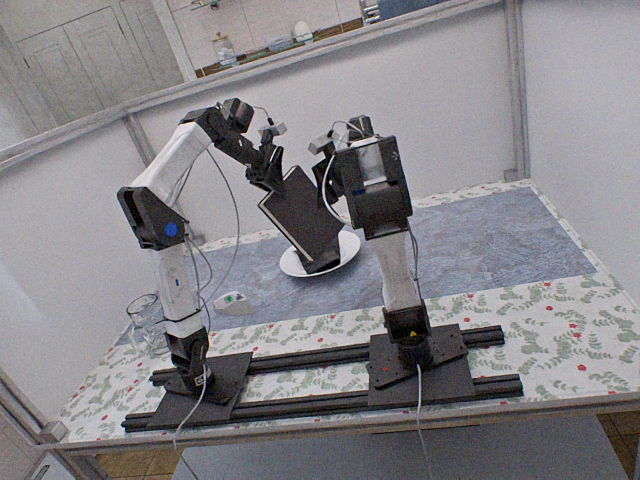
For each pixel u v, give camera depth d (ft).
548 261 3.461
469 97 4.604
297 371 3.172
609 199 2.935
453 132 4.815
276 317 3.857
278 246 5.150
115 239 4.577
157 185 2.615
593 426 3.871
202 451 4.889
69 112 13.245
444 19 4.251
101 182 4.526
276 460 4.510
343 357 3.063
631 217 2.671
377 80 4.621
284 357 3.214
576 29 2.938
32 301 3.494
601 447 3.690
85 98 12.982
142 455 6.100
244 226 5.769
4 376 3.029
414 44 4.399
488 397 2.490
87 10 11.670
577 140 3.297
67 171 4.101
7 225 3.400
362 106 4.781
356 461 4.241
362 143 2.249
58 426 3.230
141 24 11.756
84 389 3.721
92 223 4.296
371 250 4.433
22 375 3.294
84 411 3.457
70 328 3.809
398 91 4.655
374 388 2.670
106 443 3.133
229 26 6.088
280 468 4.412
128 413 3.288
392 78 4.593
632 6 2.221
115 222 4.625
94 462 3.580
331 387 2.939
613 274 3.097
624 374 2.396
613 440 4.453
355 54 4.512
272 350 3.468
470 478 3.782
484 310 3.178
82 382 3.823
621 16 2.344
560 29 3.210
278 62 4.534
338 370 3.062
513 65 4.278
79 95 12.938
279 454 4.565
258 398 3.042
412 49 4.425
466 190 5.047
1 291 3.254
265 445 4.718
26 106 6.671
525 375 2.580
